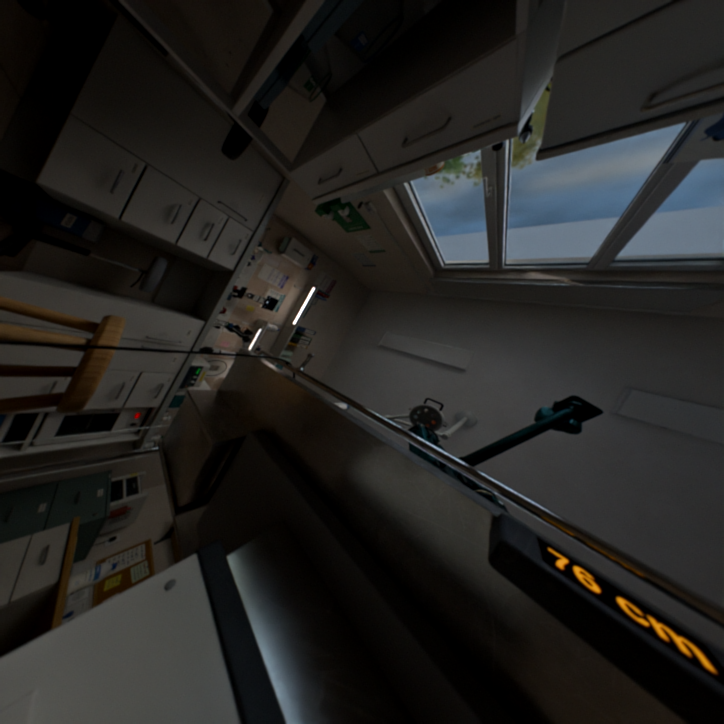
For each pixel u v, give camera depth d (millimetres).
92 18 788
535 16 345
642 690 136
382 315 3100
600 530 1431
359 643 205
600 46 313
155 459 2125
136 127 919
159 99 930
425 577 218
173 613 180
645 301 1427
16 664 137
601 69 333
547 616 166
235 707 147
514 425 1857
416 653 183
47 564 1126
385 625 201
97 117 846
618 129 402
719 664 115
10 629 1021
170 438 557
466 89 437
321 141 730
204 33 766
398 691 182
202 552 227
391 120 539
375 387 2799
